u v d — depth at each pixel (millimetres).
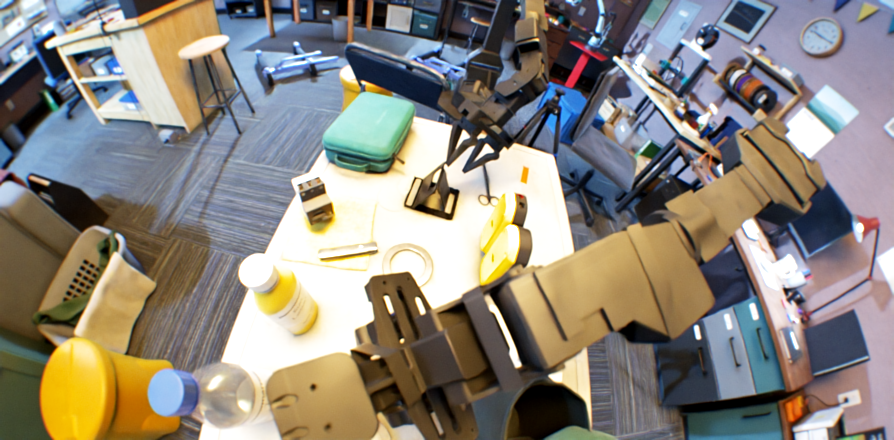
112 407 342
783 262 836
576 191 1725
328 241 417
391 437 291
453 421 185
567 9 2743
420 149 596
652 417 1069
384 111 535
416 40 2911
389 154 490
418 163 568
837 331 516
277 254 382
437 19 2793
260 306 225
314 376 105
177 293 847
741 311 816
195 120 1326
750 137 165
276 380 98
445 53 2826
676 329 104
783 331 621
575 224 1686
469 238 493
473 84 435
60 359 289
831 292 659
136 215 933
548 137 2229
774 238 1051
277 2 2712
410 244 449
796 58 796
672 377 1079
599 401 1075
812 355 594
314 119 1640
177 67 1013
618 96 2893
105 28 545
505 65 3065
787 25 787
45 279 406
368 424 103
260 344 306
